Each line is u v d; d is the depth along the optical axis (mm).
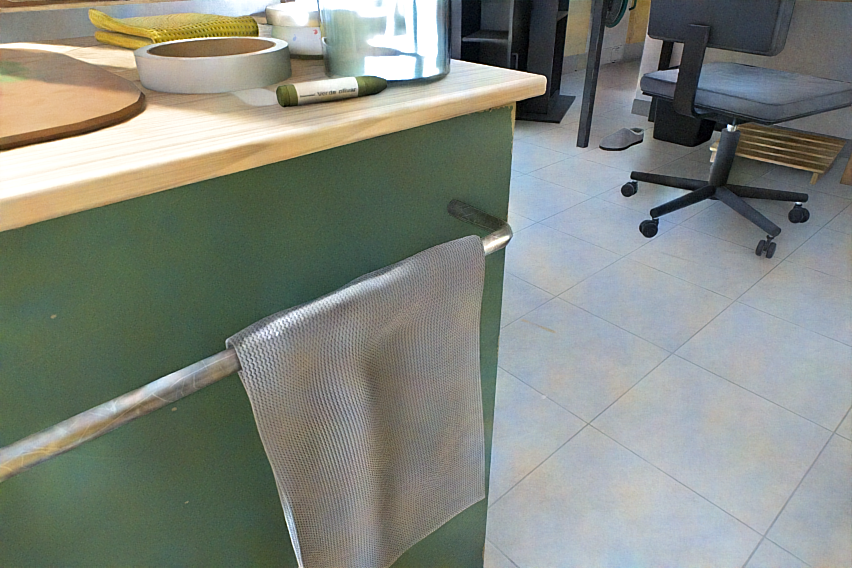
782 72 1756
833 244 1744
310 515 283
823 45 2356
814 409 1132
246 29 476
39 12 2353
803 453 1035
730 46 1455
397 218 323
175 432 278
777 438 1066
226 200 249
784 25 1346
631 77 3920
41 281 212
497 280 415
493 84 331
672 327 1376
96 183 204
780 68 2501
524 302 1478
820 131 2471
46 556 257
